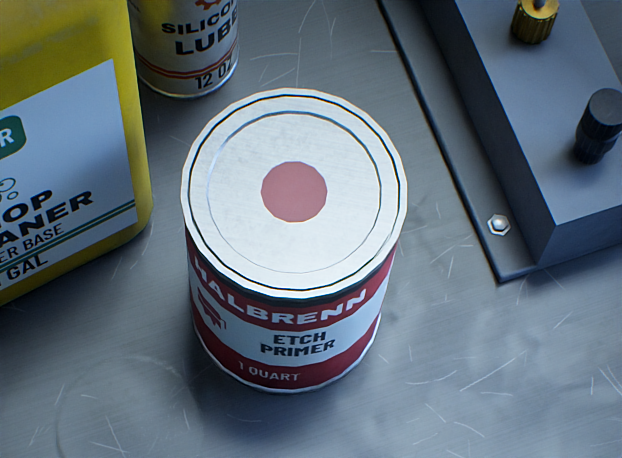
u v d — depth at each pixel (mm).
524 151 688
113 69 572
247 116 613
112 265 722
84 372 701
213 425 693
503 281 722
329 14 781
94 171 636
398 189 605
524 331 715
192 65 728
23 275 687
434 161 749
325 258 592
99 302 715
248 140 611
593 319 718
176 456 686
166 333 710
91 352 705
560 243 700
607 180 684
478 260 729
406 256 728
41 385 698
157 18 691
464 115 750
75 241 685
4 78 537
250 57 769
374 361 707
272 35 775
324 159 609
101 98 586
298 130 614
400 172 605
